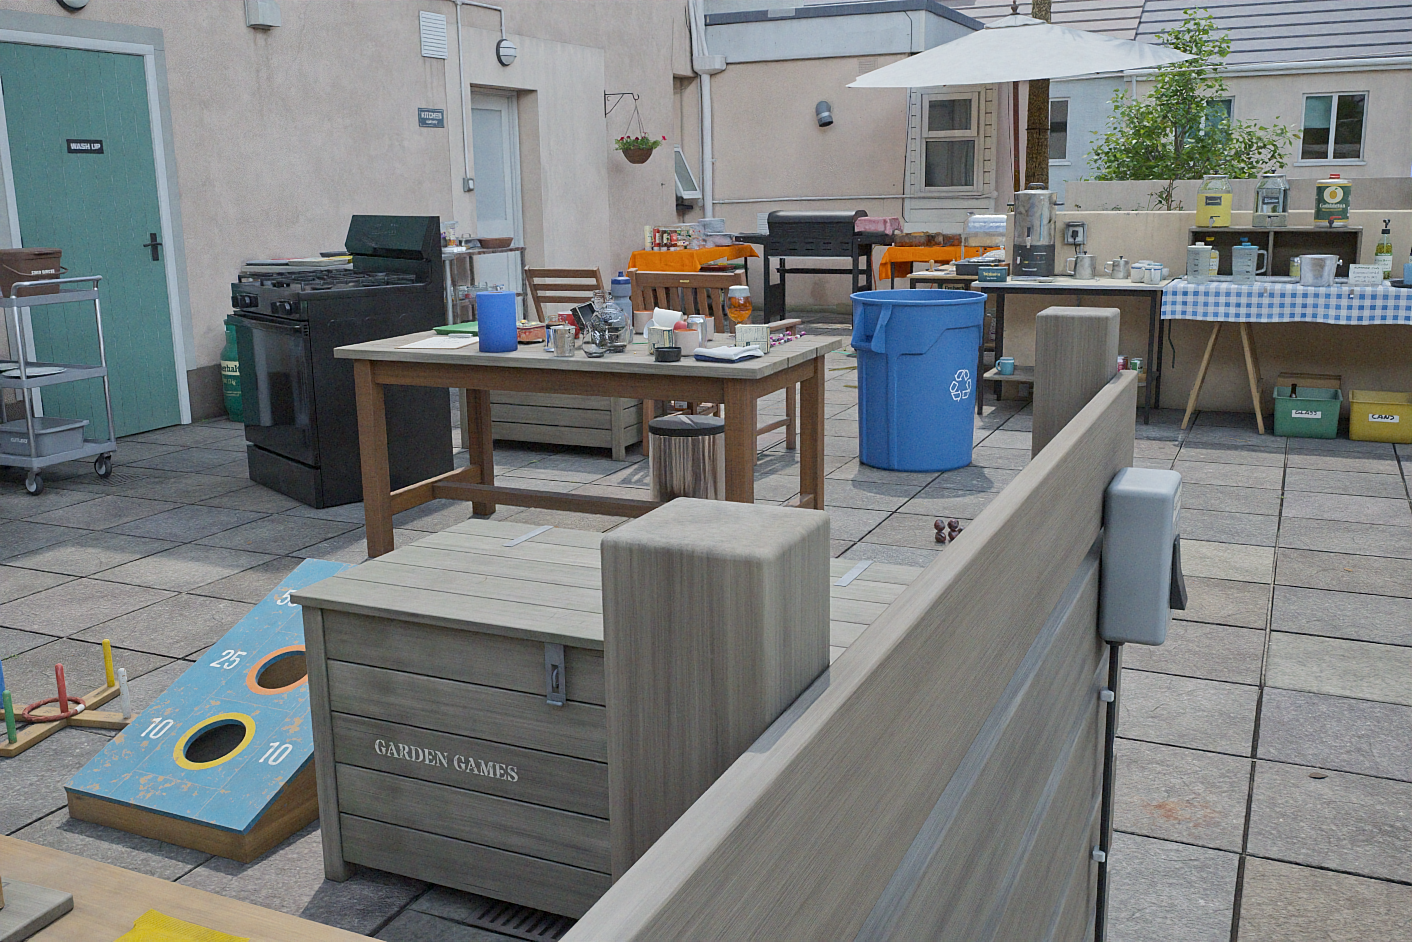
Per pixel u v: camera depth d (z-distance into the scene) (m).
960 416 5.897
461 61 9.535
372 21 8.647
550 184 10.803
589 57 11.222
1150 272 6.807
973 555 0.677
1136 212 7.307
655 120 12.428
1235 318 6.503
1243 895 2.413
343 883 2.506
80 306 6.754
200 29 7.334
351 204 8.593
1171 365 7.389
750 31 12.836
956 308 5.734
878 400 5.910
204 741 3.071
